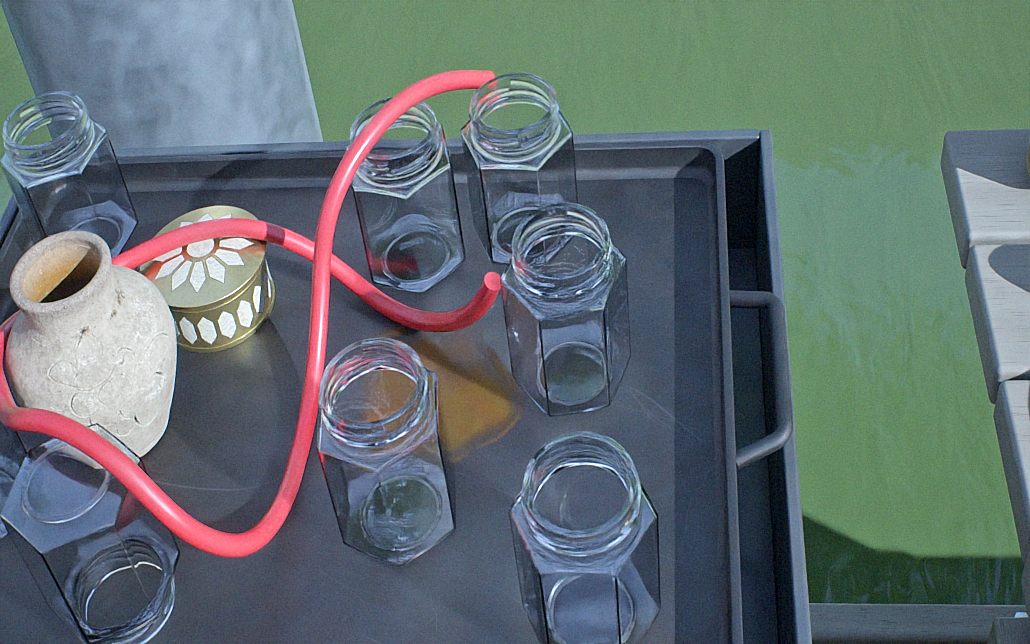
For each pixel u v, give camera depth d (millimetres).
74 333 744
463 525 760
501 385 827
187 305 841
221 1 1176
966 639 1482
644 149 936
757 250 1023
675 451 781
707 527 743
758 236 1007
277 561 756
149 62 1168
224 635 727
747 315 1000
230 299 853
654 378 820
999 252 933
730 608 688
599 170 950
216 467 807
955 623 1494
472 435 803
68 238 768
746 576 849
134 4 1131
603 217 922
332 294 898
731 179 1005
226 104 1230
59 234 768
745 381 957
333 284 904
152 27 1147
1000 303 901
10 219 1004
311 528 770
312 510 778
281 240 870
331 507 778
